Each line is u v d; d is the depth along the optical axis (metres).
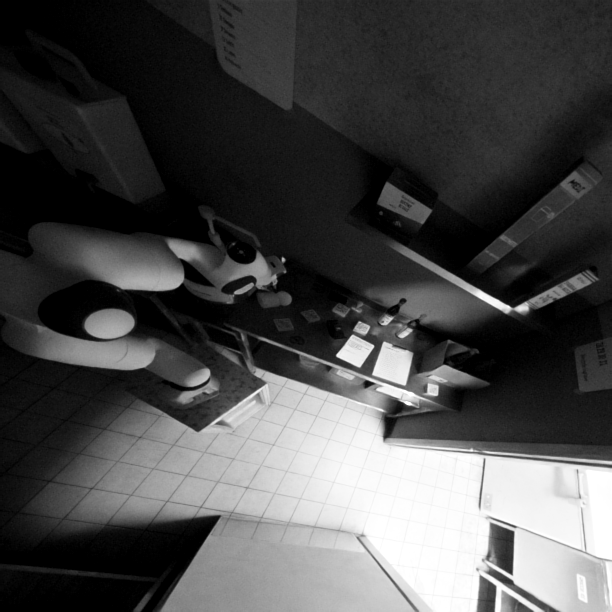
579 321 0.962
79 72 0.605
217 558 0.929
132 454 1.312
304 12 0.467
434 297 1.113
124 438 1.323
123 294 0.341
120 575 1.031
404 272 1.018
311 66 0.531
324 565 1.076
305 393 1.839
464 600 1.743
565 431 0.780
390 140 0.617
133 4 0.513
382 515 1.733
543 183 0.620
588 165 0.488
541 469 1.792
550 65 0.452
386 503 1.776
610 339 0.811
